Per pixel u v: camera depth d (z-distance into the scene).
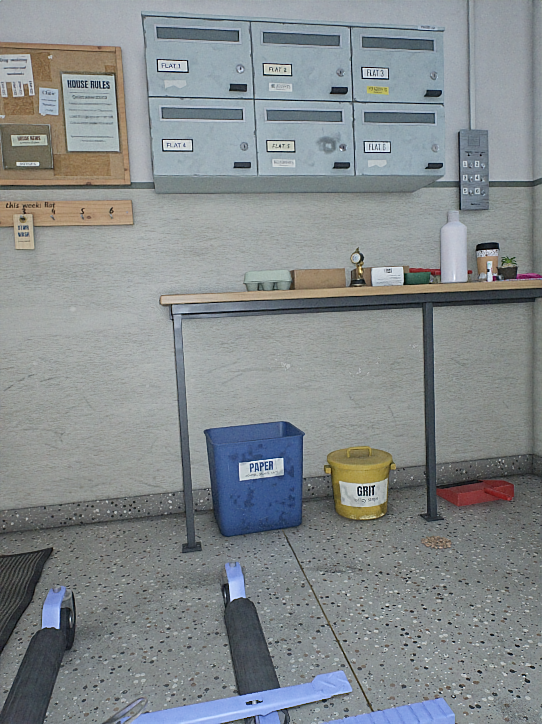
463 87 2.032
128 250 1.854
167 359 1.910
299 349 1.997
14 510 1.844
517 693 0.982
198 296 1.557
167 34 1.585
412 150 1.753
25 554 1.641
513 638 1.142
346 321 2.022
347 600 1.320
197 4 1.830
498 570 1.431
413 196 2.031
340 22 1.671
